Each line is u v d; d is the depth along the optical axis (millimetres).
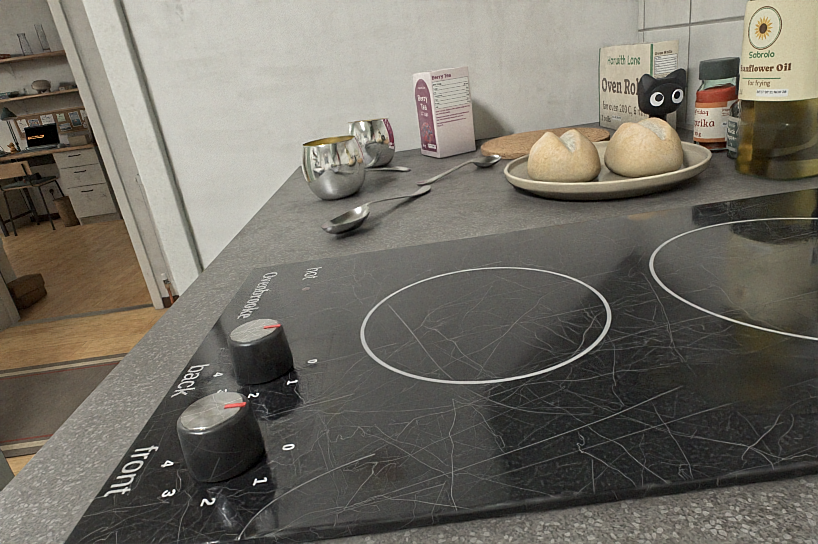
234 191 992
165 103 933
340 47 910
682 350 256
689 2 744
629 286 326
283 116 947
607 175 580
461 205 573
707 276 324
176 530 195
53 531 212
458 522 188
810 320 264
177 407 272
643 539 172
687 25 758
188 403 274
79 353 2539
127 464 234
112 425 276
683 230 400
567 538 176
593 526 179
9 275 3341
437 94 810
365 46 910
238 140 960
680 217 426
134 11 880
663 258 358
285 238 550
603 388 237
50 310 3147
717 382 229
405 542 184
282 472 216
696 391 227
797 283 301
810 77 455
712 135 620
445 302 342
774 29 460
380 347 300
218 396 229
